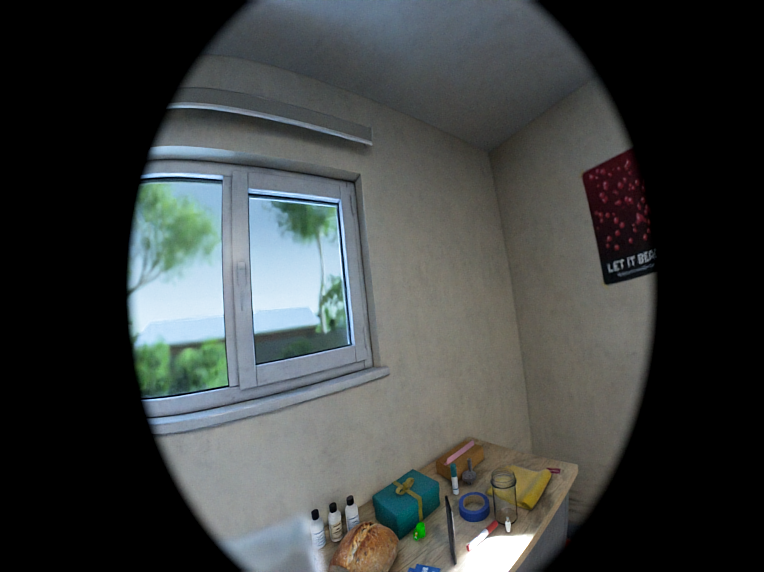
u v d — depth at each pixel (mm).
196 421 659
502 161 1862
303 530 207
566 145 1445
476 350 1491
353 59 1066
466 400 1378
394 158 1333
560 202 1512
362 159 1206
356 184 1233
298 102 1046
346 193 1185
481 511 744
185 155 797
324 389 908
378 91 1264
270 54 946
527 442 1696
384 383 1091
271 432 806
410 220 1332
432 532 737
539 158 1610
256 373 855
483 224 1743
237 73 897
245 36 833
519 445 1630
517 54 1128
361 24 922
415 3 871
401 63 1128
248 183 928
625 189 1167
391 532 679
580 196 1401
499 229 1866
